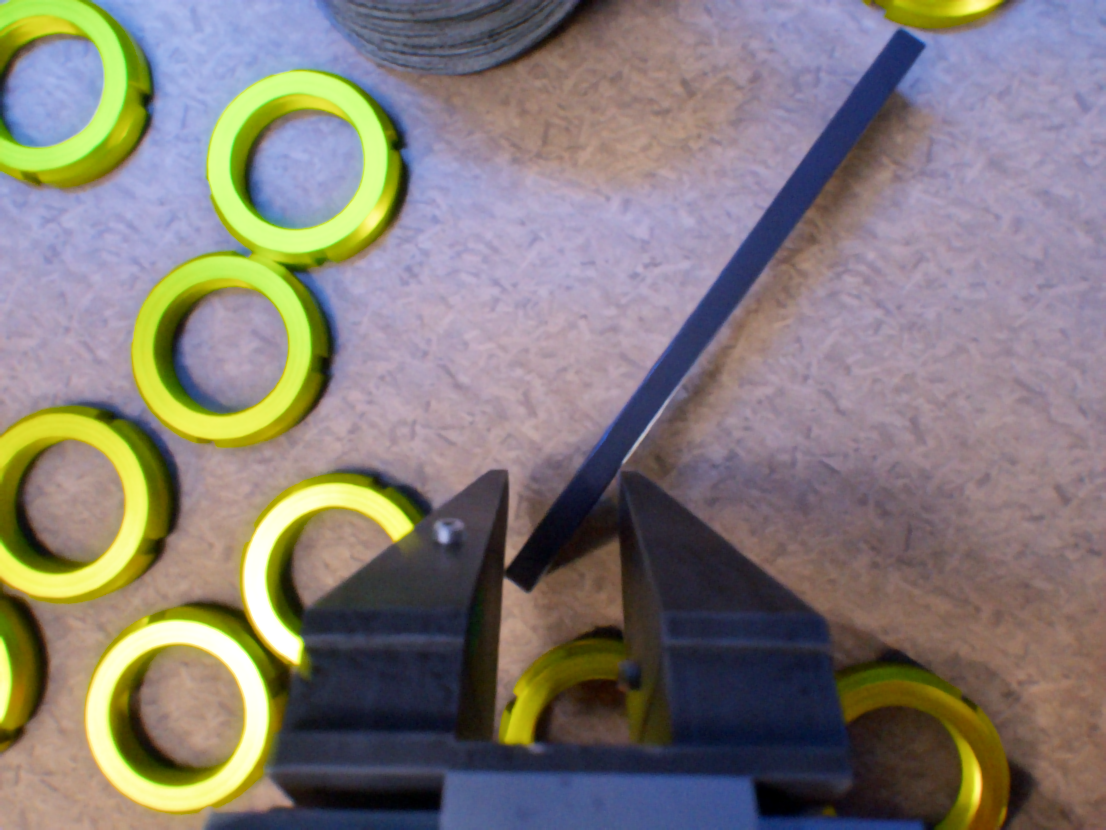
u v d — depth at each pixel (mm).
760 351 225
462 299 231
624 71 231
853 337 224
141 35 241
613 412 227
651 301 228
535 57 233
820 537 222
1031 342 220
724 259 227
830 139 197
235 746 230
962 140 224
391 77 235
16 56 243
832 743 108
